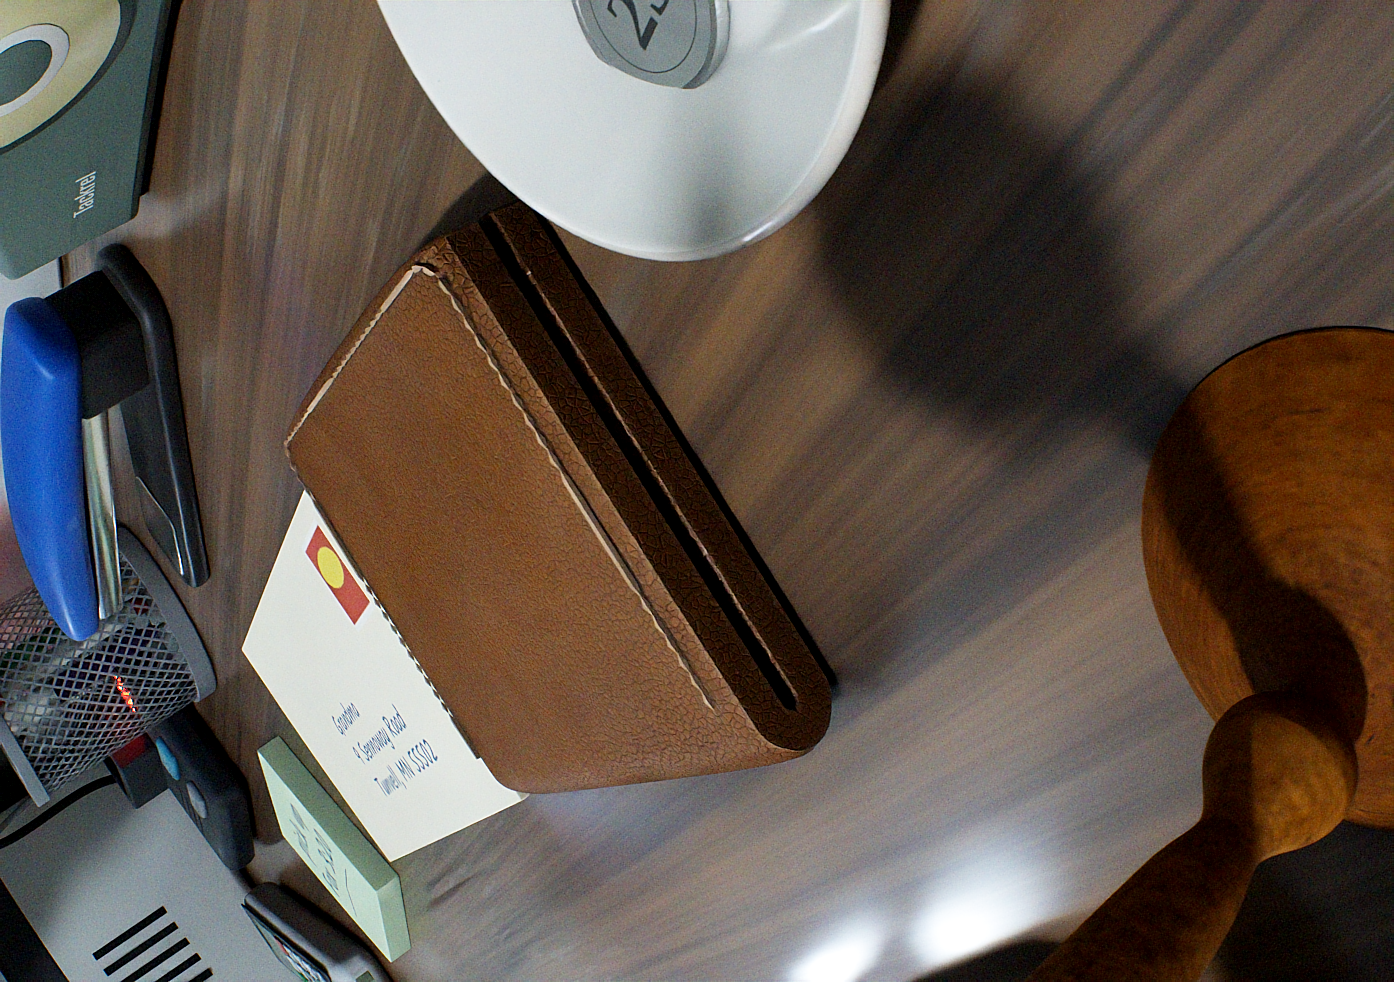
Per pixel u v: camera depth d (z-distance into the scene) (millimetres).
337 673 382
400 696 347
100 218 305
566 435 187
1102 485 142
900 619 180
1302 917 149
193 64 262
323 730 430
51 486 359
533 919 375
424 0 158
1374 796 117
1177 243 120
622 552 190
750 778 234
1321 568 110
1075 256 130
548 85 156
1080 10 115
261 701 495
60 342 334
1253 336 119
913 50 132
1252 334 119
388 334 210
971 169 134
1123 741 159
